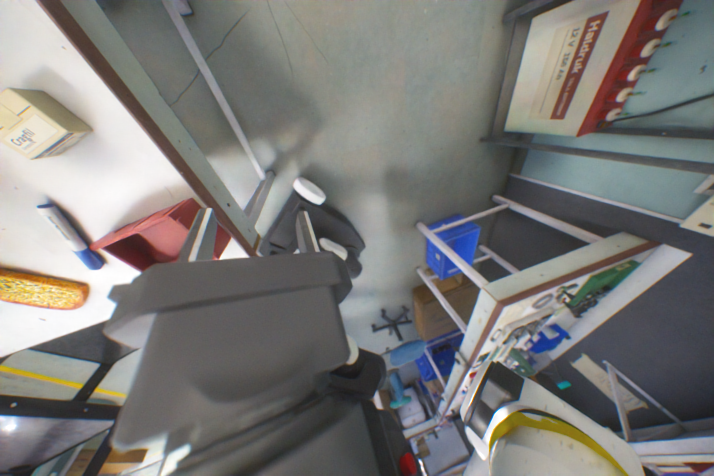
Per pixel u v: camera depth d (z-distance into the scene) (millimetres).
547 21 813
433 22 841
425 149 1176
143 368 61
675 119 740
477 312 1049
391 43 846
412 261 1788
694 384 917
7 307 354
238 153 939
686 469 802
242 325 79
